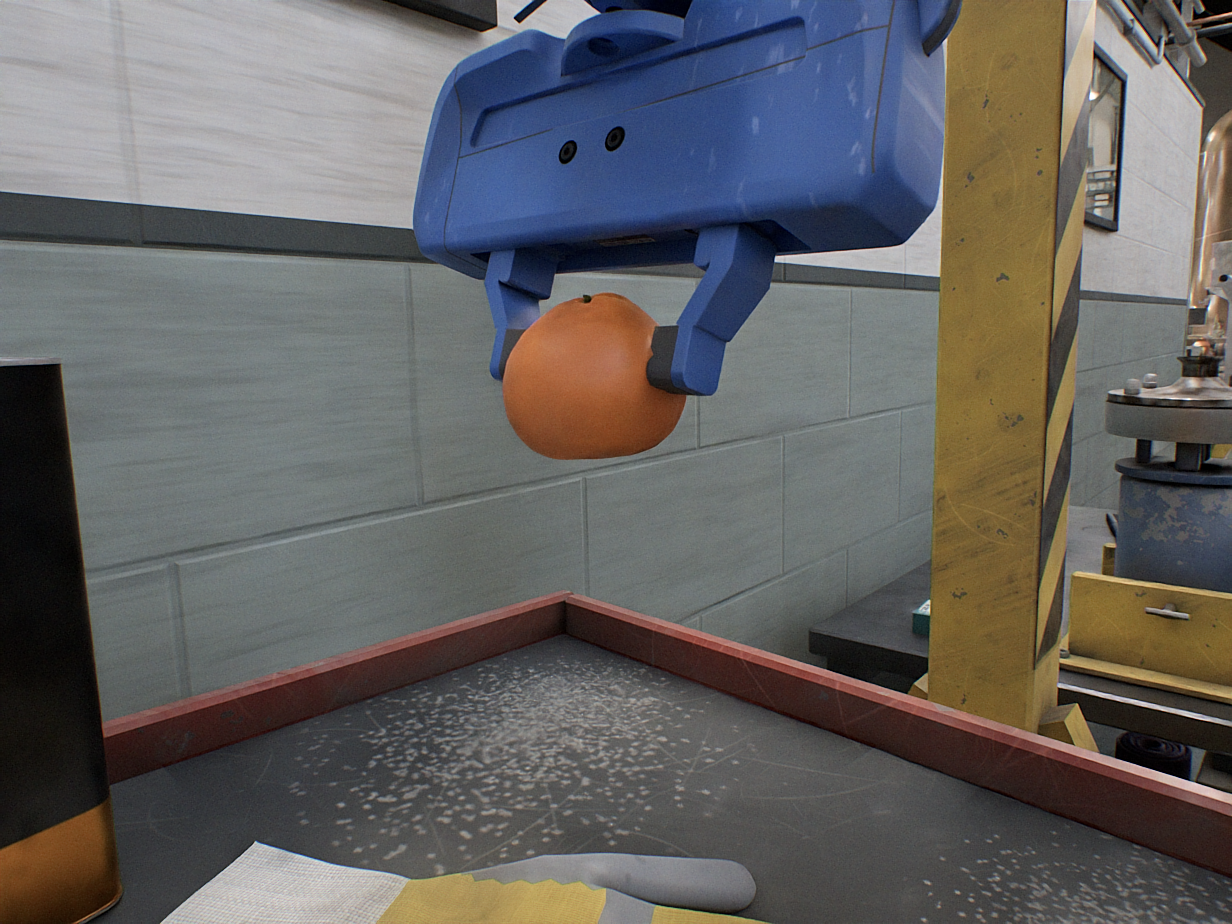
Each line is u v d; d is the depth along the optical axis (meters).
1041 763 0.353
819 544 1.431
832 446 1.440
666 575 1.109
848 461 1.491
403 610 0.798
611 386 0.257
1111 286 2.956
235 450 0.666
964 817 0.348
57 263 0.565
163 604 0.633
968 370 0.644
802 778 0.381
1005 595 0.648
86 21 0.567
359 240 0.734
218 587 0.664
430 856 0.331
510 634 0.545
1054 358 0.618
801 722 0.436
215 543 0.659
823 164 0.218
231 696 0.428
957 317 0.645
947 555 0.673
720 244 0.245
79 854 0.291
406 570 0.797
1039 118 0.592
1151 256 3.469
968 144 0.624
